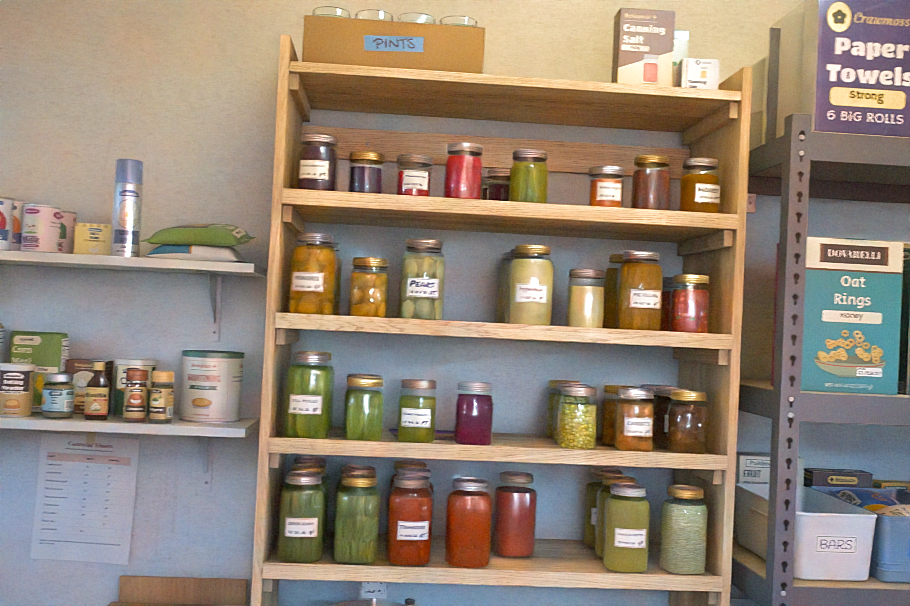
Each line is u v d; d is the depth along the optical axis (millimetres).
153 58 2183
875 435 2292
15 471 2145
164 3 2187
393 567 1855
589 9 2258
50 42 2167
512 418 2229
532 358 2235
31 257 1947
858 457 2288
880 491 2170
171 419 2001
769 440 2272
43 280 2157
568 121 2198
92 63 2173
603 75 2258
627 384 2250
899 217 2305
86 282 2164
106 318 2165
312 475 1910
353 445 1853
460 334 1871
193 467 2174
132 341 2169
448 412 2218
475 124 2234
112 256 1959
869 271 1843
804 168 1797
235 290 2187
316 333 2199
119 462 2161
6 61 2159
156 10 2185
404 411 1905
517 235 2237
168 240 2005
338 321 1854
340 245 2207
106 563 2156
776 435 1798
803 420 1791
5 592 2139
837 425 2285
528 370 2233
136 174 1995
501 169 2033
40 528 2145
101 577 2155
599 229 2043
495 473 2224
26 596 2142
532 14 2248
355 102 2110
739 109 1939
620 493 1939
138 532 2163
